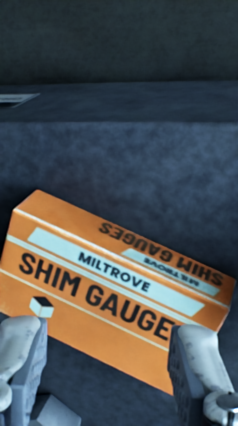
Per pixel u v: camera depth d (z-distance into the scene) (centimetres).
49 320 20.5
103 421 24.7
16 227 19.2
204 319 18.4
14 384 13.2
